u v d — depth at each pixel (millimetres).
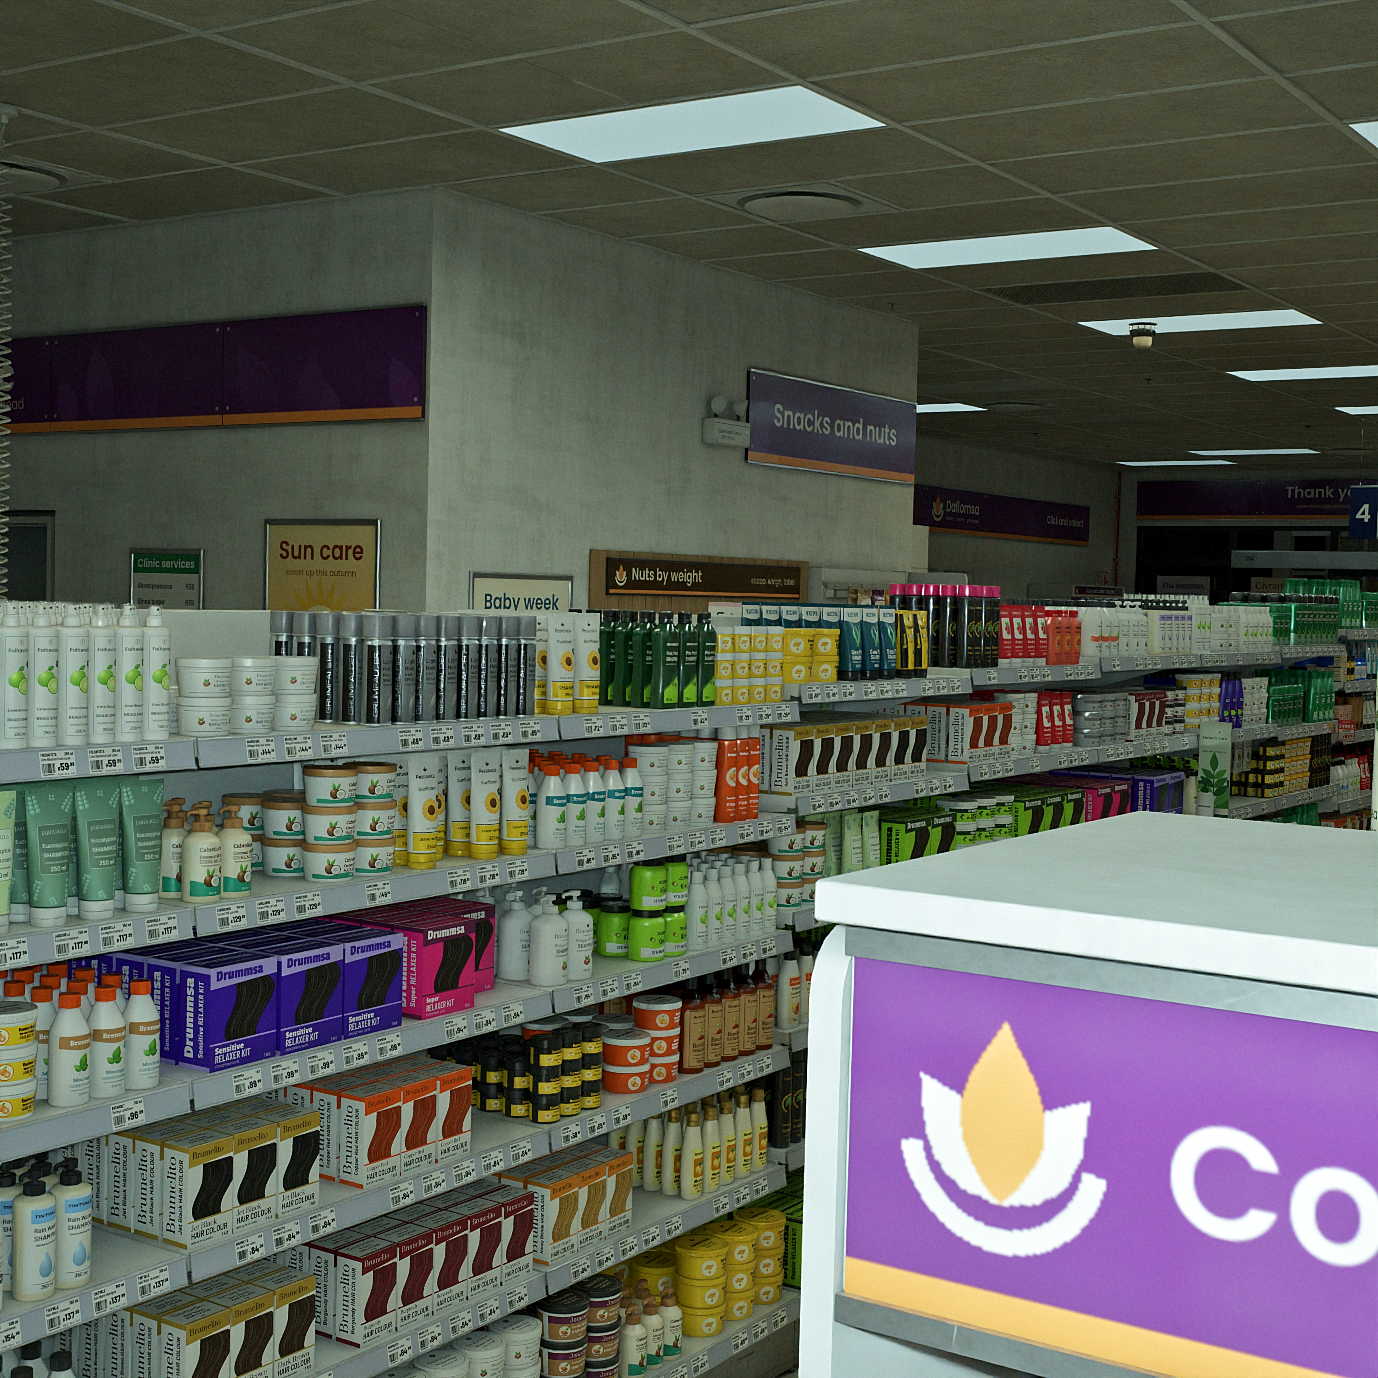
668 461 8618
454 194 7355
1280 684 7741
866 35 5175
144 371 8153
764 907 4425
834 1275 834
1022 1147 787
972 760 5260
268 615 3628
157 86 5910
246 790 3603
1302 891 834
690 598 8787
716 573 8930
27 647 2723
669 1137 4248
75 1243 2836
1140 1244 760
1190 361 11792
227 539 7926
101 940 2819
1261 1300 733
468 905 3702
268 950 3197
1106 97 5729
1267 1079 730
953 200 7274
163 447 8128
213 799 3537
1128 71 5463
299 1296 3226
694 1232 4504
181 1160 3018
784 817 4415
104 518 8348
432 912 3612
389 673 3334
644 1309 4029
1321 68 5378
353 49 5443
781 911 4496
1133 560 21723
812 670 4541
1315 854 962
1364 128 6011
